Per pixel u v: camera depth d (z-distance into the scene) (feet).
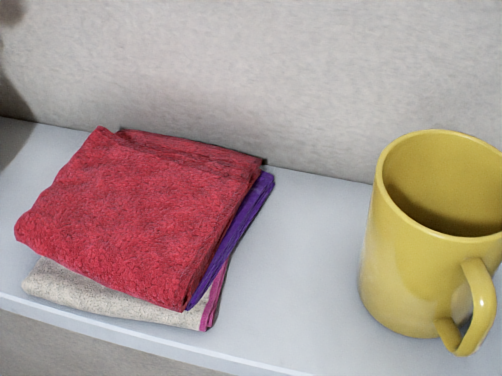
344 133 1.357
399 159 1.108
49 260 1.225
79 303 1.148
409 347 1.125
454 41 1.130
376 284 1.098
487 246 0.925
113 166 1.311
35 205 1.207
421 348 1.123
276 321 1.167
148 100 1.436
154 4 1.246
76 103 1.503
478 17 1.080
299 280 1.236
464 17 1.089
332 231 1.328
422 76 1.204
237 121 1.413
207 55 1.305
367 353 1.117
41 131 1.551
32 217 1.182
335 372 1.089
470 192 1.151
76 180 1.276
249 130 1.422
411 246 0.964
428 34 1.136
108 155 1.336
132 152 1.347
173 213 1.219
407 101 1.255
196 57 1.316
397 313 1.094
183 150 1.410
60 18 1.329
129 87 1.423
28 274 1.230
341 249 1.293
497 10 1.059
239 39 1.257
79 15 1.311
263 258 1.274
